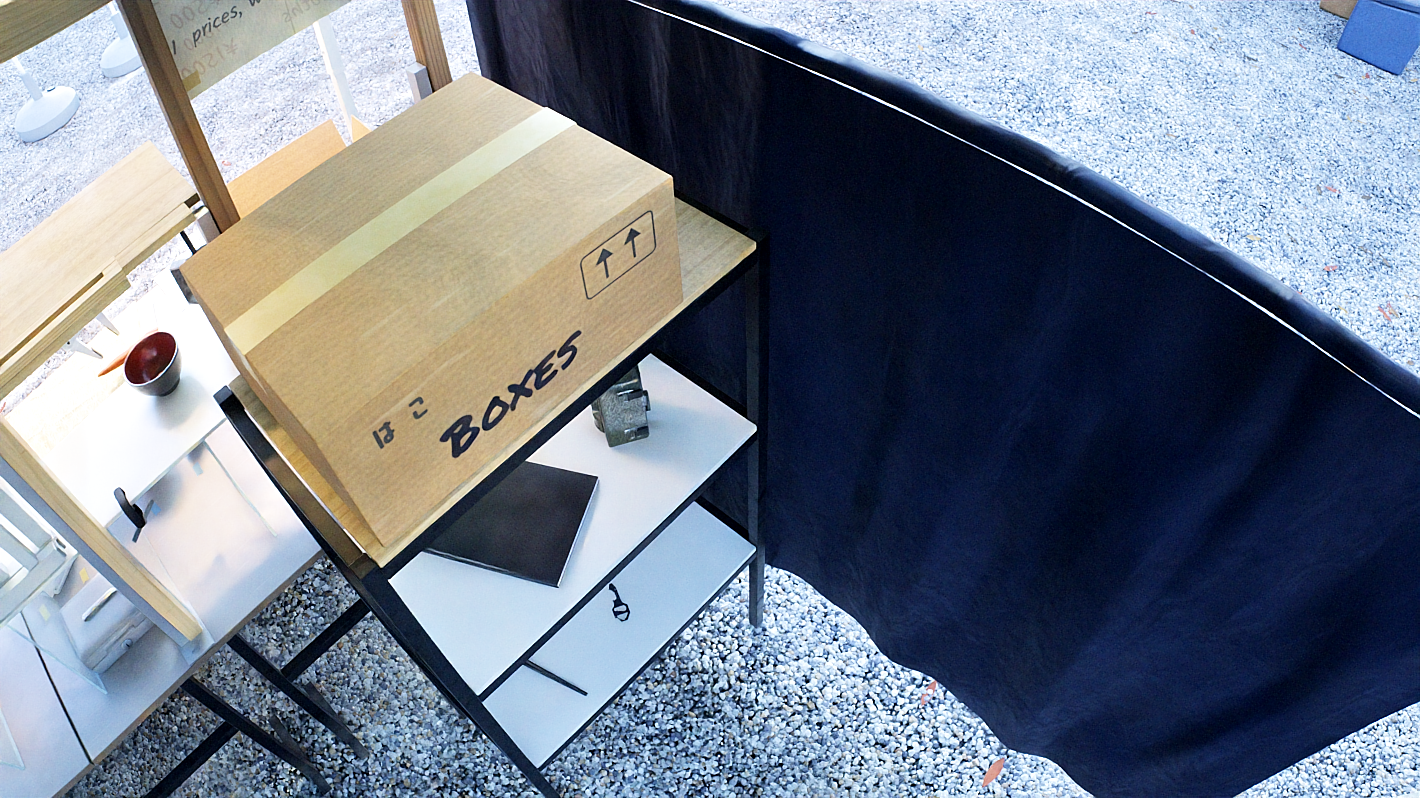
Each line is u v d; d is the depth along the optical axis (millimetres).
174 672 1150
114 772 1648
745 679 1796
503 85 1311
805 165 980
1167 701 1104
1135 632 1064
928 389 1071
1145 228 695
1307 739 906
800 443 1391
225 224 918
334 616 1912
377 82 3292
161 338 1131
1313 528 744
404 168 868
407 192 843
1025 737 1445
